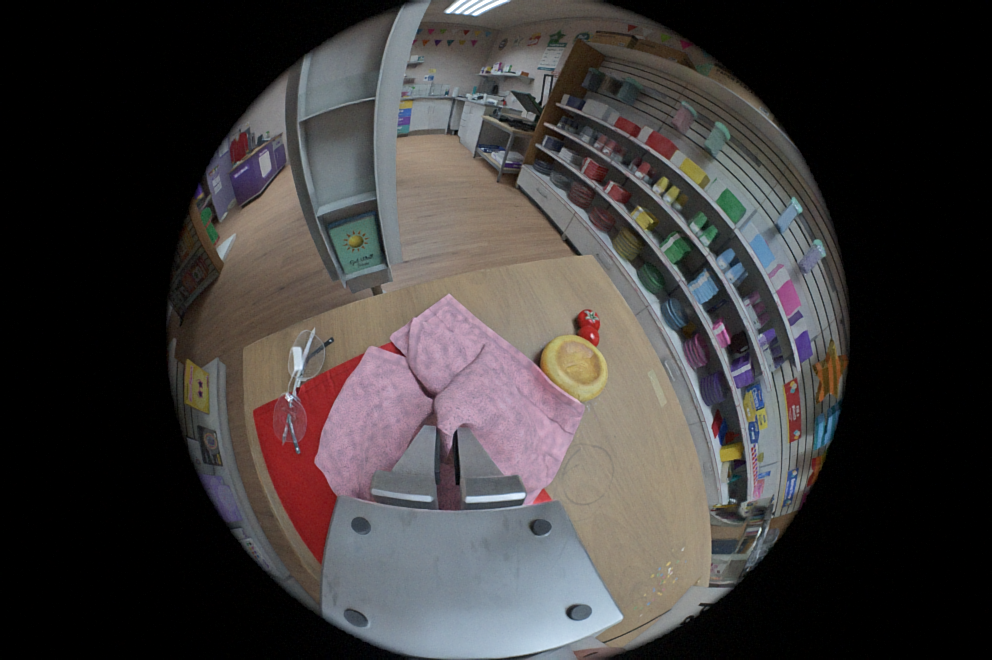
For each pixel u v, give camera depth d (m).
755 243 0.550
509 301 0.267
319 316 0.187
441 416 0.105
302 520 0.077
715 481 0.837
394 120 0.242
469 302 0.251
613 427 0.225
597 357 0.215
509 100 2.049
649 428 0.237
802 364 0.369
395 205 0.441
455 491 0.108
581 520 0.163
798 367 0.343
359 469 0.123
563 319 0.278
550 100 1.223
